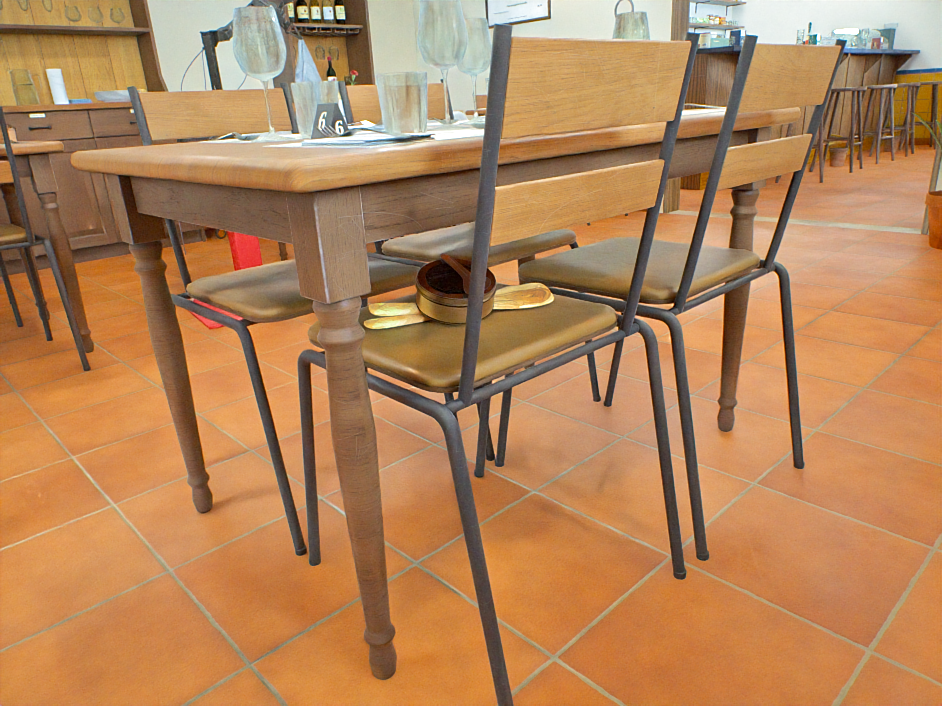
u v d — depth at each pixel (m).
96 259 4.240
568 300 1.124
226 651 1.067
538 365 0.936
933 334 2.207
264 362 2.308
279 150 0.832
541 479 1.498
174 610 1.163
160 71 4.416
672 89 0.865
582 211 0.842
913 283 2.766
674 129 0.905
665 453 1.115
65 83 4.280
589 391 1.931
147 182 1.128
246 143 1.112
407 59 6.024
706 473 1.484
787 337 1.417
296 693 0.982
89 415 1.967
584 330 1.005
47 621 1.155
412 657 1.034
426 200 0.854
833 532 1.265
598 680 0.974
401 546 1.298
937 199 3.203
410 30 5.980
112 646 1.091
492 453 1.587
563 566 1.216
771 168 1.170
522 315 1.060
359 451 0.848
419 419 1.820
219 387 2.116
